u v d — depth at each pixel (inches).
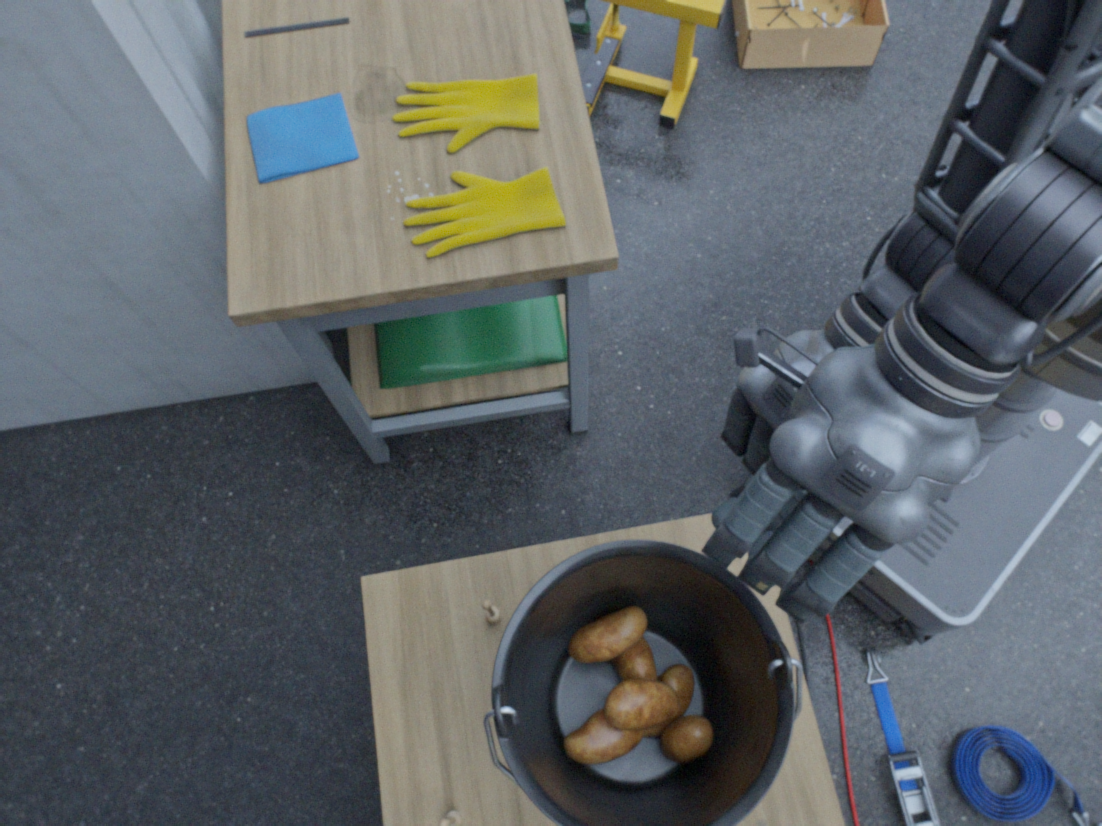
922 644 75.10
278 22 61.84
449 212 54.70
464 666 45.37
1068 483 71.42
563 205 55.50
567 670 44.88
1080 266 18.17
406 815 42.78
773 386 31.32
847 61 101.69
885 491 22.10
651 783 42.69
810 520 24.19
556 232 54.76
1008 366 21.56
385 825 42.63
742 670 38.89
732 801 33.76
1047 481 71.52
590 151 57.04
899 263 29.43
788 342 24.50
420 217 54.66
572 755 40.53
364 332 80.91
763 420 32.26
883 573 69.18
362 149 57.50
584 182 56.13
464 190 55.37
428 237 54.16
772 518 25.06
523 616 36.11
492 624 46.15
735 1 104.39
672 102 98.76
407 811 42.85
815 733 43.78
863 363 23.00
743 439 34.84
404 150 57.40
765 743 34.84
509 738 34.27
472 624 46.17
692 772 41.12
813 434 23.09
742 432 34.35
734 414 33.77
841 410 23.24
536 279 54.88
